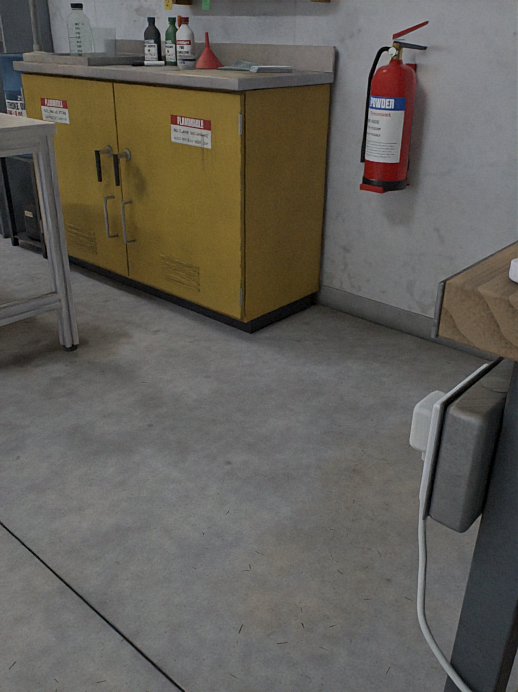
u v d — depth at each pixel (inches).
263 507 60.89
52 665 45.55
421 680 44.86
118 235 104.77
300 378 83.52
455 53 78.53
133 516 59.55
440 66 80.27
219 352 89.95
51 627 48.43
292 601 50.92
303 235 96.44
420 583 21.27
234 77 77.81
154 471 65.63
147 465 66.51
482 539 18.36
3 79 116.12
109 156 99.48
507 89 75.88
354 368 86.18
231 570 53.75
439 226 87.48
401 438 71.50
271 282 94.09
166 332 95.65
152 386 81.19
